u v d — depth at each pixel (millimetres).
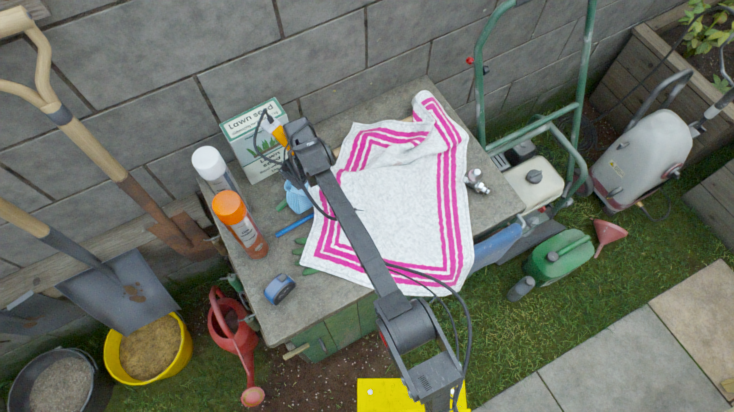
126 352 1748
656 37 1951
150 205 1165
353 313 1410
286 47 1130
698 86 1841
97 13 844
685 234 2077
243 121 1171
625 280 2000
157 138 1168
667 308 1946
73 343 1873
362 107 1466
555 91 2192
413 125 1387
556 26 1694
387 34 1273
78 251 1210
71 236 1319
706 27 1912
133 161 1193
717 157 2173
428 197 1324
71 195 1191
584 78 1588
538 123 1623
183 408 1804
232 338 1689
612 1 1748
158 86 1039
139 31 910
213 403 1810
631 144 1809
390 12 1209
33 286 1305
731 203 1934
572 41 1856
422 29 1330
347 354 1882
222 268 1982
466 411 1123
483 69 1380
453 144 1360
